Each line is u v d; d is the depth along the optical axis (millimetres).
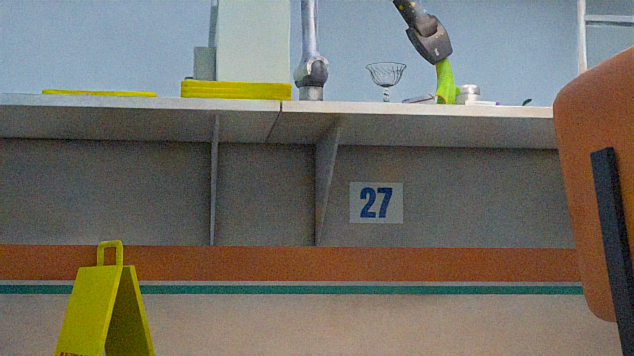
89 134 2826
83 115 2525
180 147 2947
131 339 1877
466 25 6716
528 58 6747
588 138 1524
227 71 3495
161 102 2432
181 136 2860
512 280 3032
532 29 6773
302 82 2684
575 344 3037
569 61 6782
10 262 2850
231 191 2952
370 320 2965
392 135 2838
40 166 2890
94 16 6404
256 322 2921
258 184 2965
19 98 2390
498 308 3018
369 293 2972
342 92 6559
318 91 2681
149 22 6445
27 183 2880
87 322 1851
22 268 2853
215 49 3691
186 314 2898
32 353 2832
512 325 3018
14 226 2863
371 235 2992
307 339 2935
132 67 6400
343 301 2960
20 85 6299
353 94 6567
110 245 1900
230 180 2955
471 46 6705
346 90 6564
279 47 3528
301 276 2952
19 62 6313
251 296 2927
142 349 1841
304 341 2933
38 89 6310
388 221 3002
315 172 2984
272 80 3512
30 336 2836
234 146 2967
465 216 3035
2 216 2861
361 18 6628
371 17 6637
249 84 2872
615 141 1432
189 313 2900
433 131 2767
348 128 2718
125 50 6406
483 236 3035
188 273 2911
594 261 1580
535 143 2985
